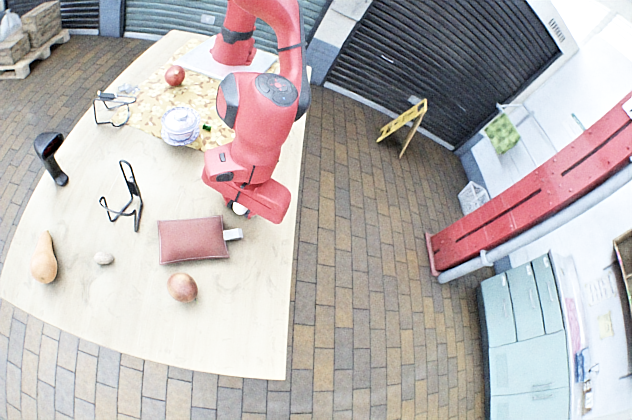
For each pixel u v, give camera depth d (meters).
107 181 0.455
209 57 0.775
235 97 0.355
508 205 1.401
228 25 0.665
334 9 1.667
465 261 1.764
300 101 0.439
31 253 0.296
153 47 0.707
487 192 2.722
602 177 0.788
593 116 1.379
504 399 1.346
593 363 1.034
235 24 0.660
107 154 0.478
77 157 0.431
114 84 0.563
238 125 0.364
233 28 0.673
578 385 0.921
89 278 0.358
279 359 0.465
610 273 1.144
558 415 0.863
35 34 0.829
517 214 1.323
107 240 0.408
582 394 0.920
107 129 0.501
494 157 2.691
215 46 0.753
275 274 0.549
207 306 0.455
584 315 1.278
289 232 0.613
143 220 0.466
